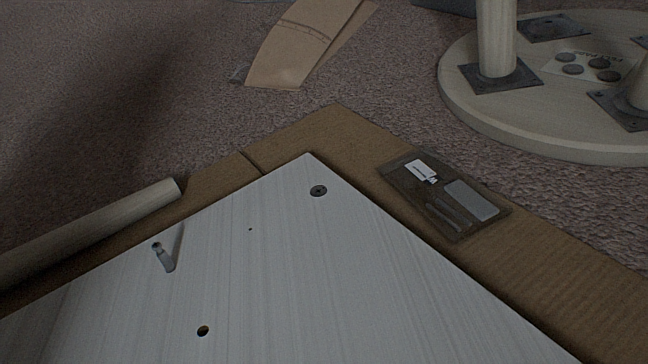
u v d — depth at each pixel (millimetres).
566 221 303
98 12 992
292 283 275
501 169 356
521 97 395
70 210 412
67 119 571
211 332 256
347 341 238
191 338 256
